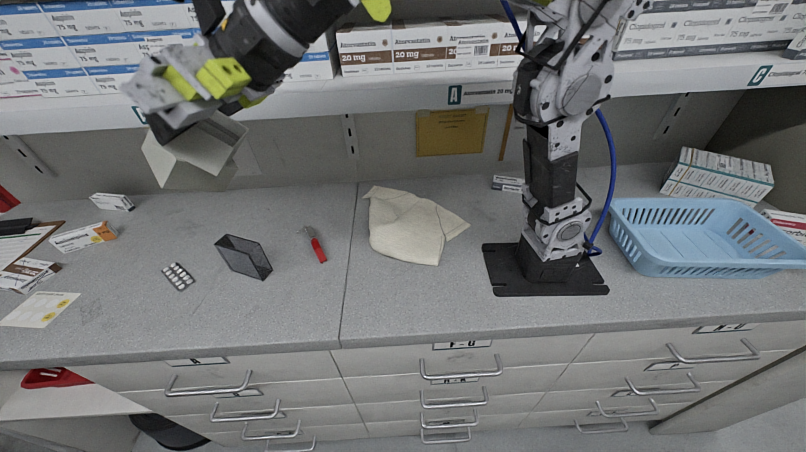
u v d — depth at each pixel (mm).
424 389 714
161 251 661
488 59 508
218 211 767
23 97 521
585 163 841
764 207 677
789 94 642
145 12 436
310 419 838
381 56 499
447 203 746
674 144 812
